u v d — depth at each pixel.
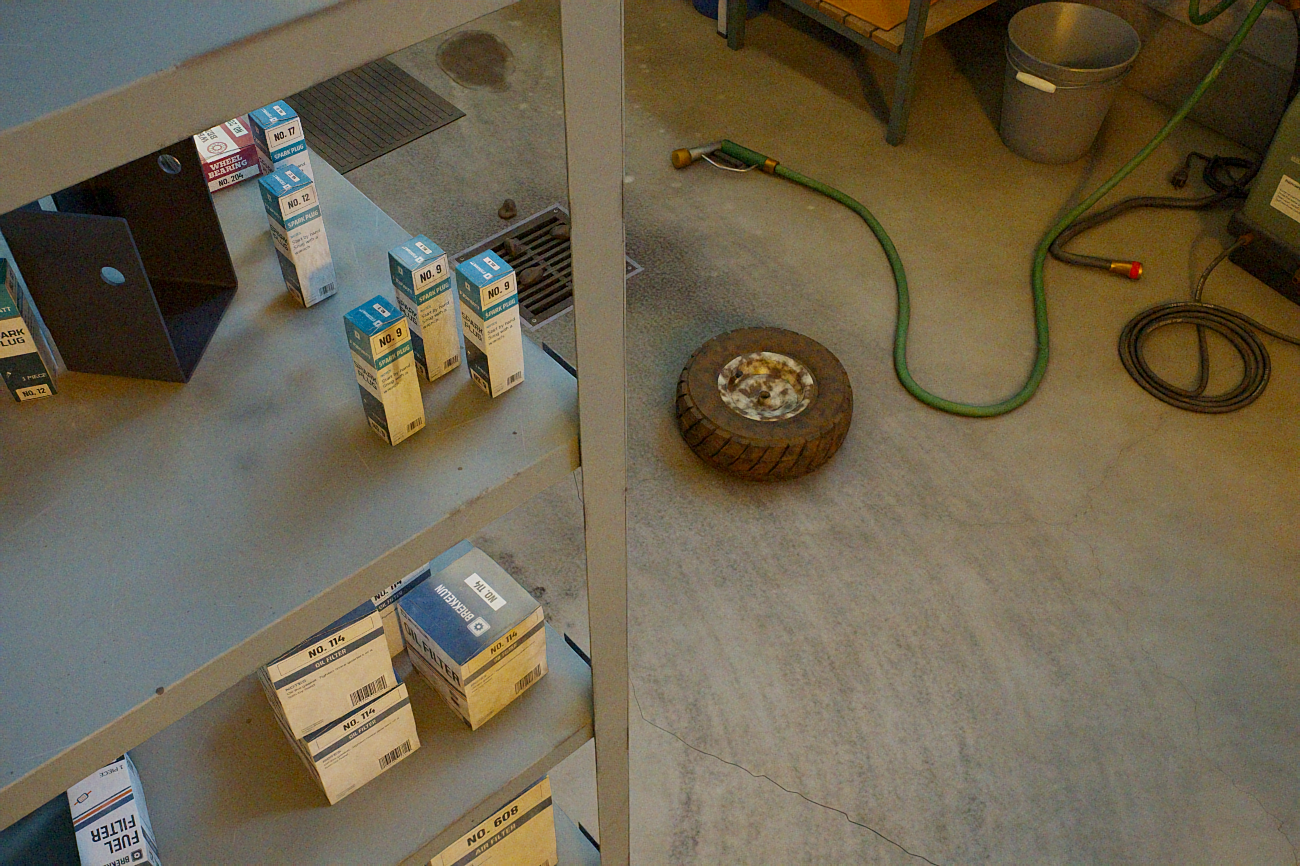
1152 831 1.871
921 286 2.676
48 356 0.782
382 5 0.499
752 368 2.401
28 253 0.725
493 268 0.732
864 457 2.355
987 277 2.697
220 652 0.665
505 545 2.213
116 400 0.786
